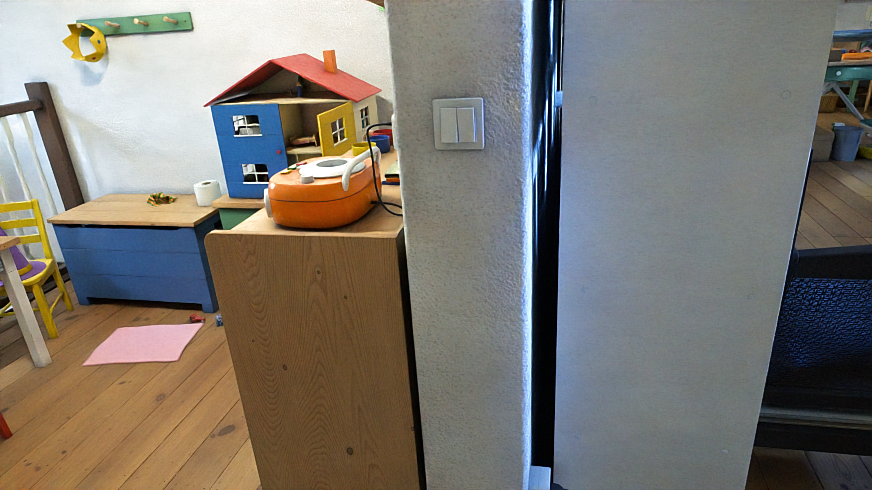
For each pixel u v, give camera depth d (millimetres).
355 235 1045
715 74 897
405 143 943
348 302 1102
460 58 870
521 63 854
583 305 1101
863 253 1100
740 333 1053
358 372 1164
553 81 2164
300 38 2536
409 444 1209
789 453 1675
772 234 972
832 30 840
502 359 1064
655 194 989
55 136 2974
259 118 2327
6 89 2987
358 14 2440
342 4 2439
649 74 917
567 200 1028
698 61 895
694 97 916
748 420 1118
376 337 1120
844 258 1112
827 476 1588
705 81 904
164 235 2599
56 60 2854
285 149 2360
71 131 2999
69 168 3058
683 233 1004
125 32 2692
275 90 2583
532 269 1118
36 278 2484
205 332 2553
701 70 899
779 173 932
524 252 973
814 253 1128
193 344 2463
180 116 2821
